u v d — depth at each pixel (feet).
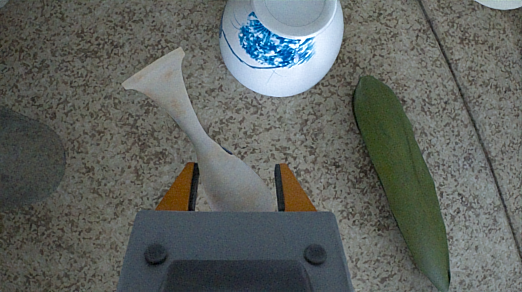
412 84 0.908
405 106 0.900
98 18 0.837
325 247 0.324
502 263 0.893
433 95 0.912
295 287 0.224
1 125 0.789
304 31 0.650
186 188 0.480
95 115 0.816
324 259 0.308
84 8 0.836
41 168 0.791
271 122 0.859
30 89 0.804
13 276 0.760
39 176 0.789
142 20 0.848
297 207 0.461
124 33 0.841
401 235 0.868
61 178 0.795
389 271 0.857
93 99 0.819
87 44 0.829
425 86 0.912
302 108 0.870
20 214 0.776
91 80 0.822
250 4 0.654
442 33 0.933
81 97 0.816
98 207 0.798
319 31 0.654
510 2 0.827
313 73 0.757
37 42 0.816
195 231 0.330
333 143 0.871
